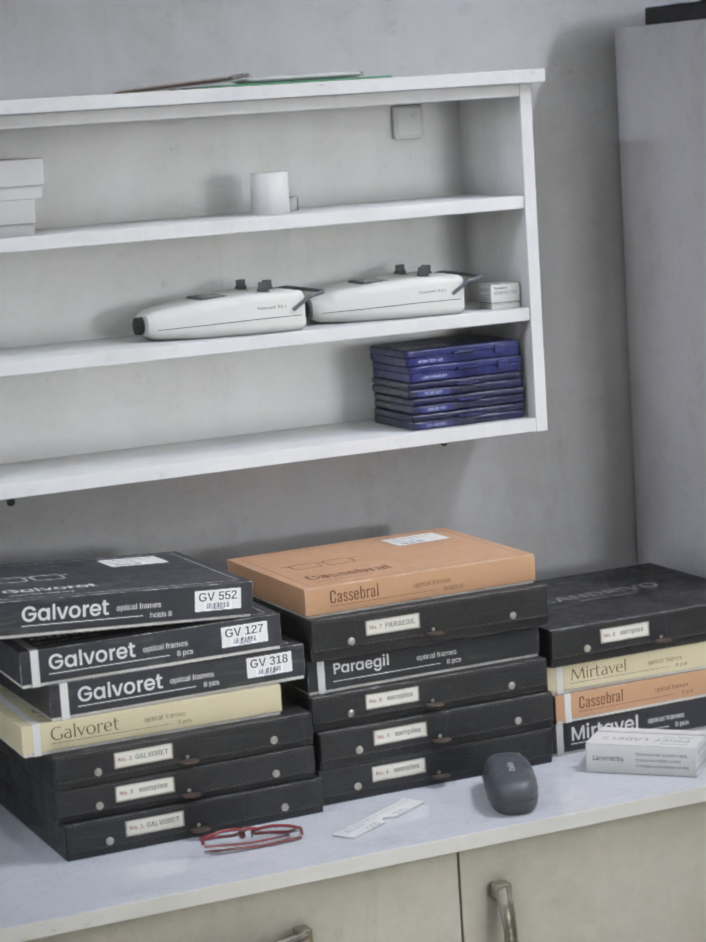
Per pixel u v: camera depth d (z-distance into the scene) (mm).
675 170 3475
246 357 3408
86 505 3342
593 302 3639
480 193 3468
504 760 3099
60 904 2773
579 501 3670
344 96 3215
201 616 2984
